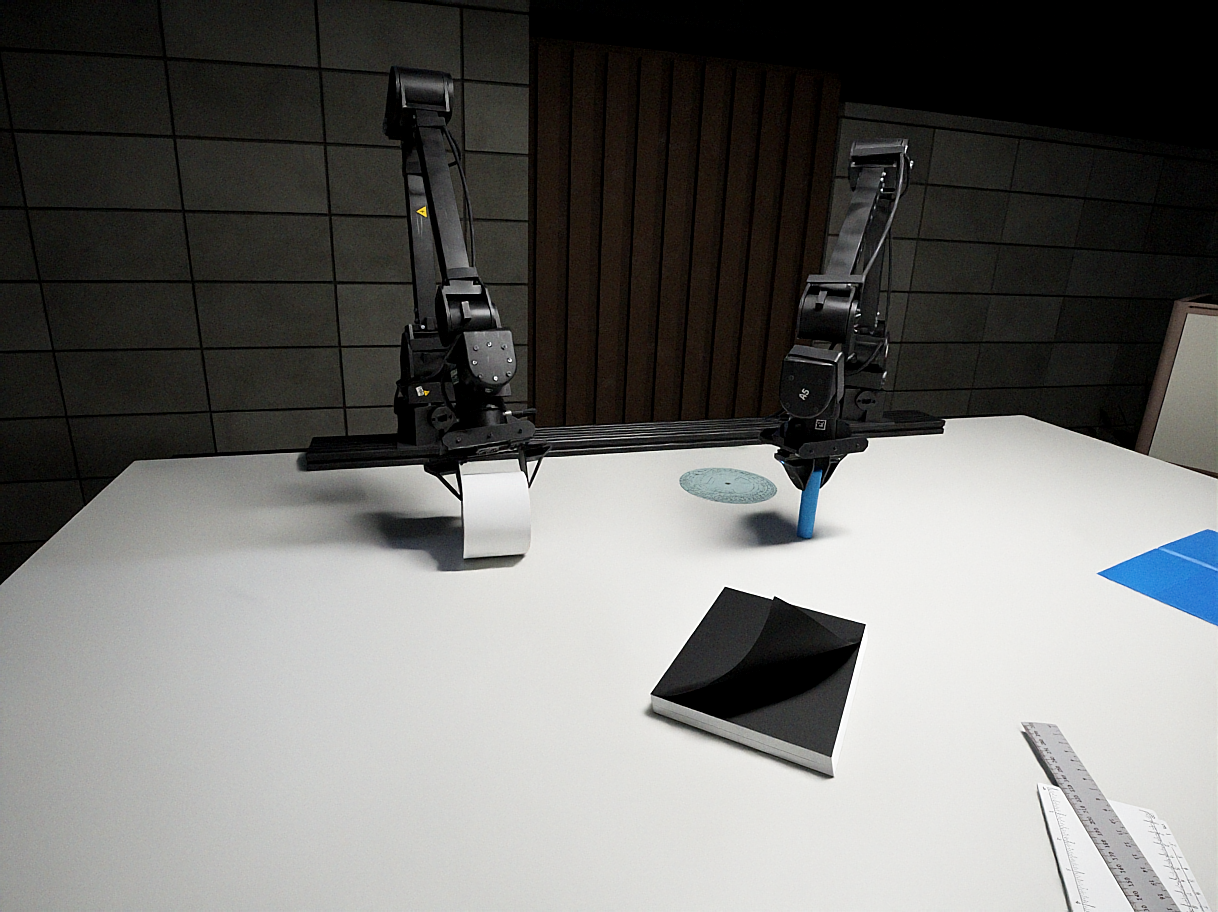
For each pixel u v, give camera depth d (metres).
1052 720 0.580
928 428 1.433
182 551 0.813
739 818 0.473
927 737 0.556
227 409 2.079
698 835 0.458
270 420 2.123
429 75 0.967
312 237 1.999
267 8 1.796
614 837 0.454
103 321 1.916
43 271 1.838
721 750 0.536
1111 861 0.434
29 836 0.428
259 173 1.911
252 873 0.415
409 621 0.693
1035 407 2.957
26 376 1.903
